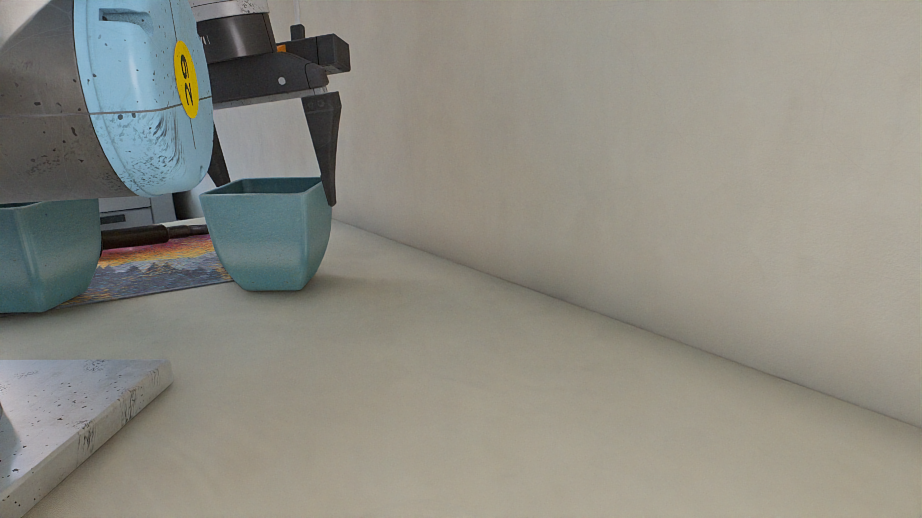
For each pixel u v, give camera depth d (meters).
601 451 0.268
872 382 0.293
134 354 0.388
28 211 0.427
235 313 0.457
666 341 0.380
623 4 0.368
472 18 0.488
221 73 0.473
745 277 0.337
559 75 0.422
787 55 0.296
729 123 0.327
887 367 0.286
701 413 0.296
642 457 0.262
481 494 0.242
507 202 0.496
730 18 0.316
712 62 0.328
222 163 0.521
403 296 0.482
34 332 0.432
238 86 0.474
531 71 0.444
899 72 0.260
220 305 0.476
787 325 0.322
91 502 0.245
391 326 0.421
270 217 0.465
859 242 0.286
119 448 0.283
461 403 0.313
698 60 0.335
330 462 0.267
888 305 0.281
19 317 0.464
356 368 0.358
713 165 0.340
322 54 0.510
